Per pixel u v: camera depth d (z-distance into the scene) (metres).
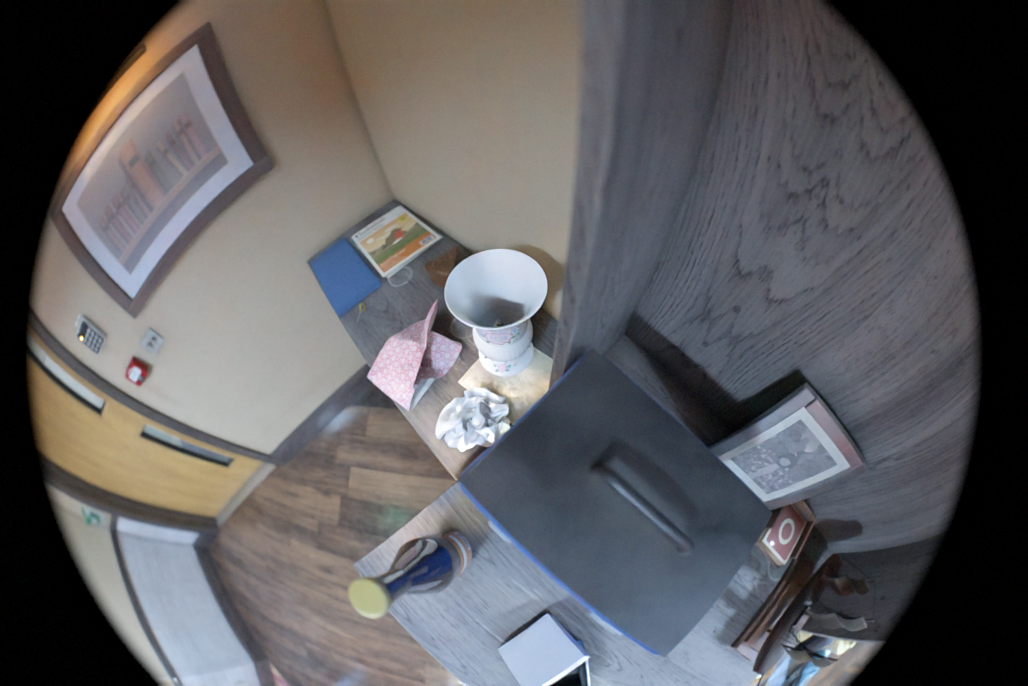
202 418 0.847
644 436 0.237
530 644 0.265
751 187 0.177
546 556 0.200
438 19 0.256
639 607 0.168
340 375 1.443
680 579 0.174
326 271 0.840
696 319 0.344
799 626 0.138
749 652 0.187
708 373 0.382
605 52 0.069
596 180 0.127
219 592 0.897
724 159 0.181
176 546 0.818
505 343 0.533
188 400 0.750
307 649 0.875
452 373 0.656
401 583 0.180
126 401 0.442
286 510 1.318
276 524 1.273
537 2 0.169
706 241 0.260
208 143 0.372
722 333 0.318
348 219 0.944
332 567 1.172
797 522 0.279
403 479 1.401
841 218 0.112
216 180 0.469
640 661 0.247
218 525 1.222
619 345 0.492
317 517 1.306
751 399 0.329
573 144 0.327
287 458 1.443
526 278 0.501
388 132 0.661
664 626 0.154
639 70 0.079
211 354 0.776
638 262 0.264
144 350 0.493
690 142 0.164
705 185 0.217
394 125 0.610
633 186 0.150
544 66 0.251
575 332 0.259
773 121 0.115
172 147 0.275
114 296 0.301
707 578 0.168
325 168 0.741
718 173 0.196
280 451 1.366
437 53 0.326
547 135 0.344
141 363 0.488
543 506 0.220
